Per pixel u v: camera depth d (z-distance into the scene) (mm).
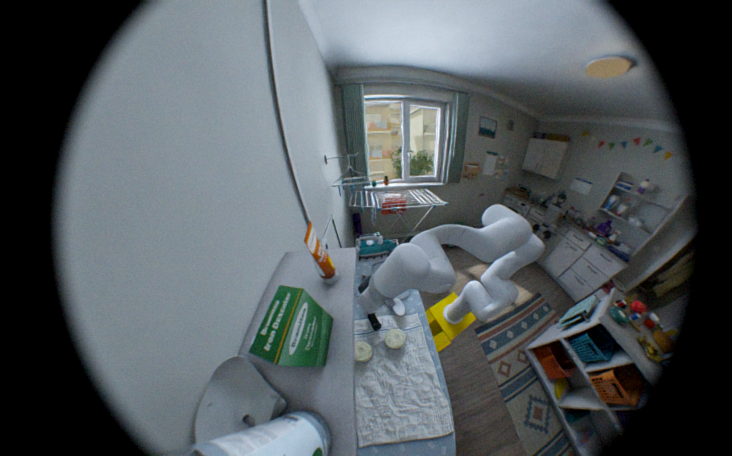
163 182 54
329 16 255
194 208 102
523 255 237
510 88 728
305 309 125
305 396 89
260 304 208
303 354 97
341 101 1102
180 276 72
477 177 1778
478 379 547
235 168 179
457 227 260
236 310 149
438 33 370
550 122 873
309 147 568
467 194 1964
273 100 251
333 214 952
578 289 584
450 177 1711
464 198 2008
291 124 379
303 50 317
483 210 2190
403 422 167
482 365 631
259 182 258
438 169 1772
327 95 818
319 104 657
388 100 1218
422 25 329
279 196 348
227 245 163
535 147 1202
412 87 1056
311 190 605
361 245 853
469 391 492
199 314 83
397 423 167
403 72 930
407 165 1728
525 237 187
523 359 509
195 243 102
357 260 852
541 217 1233
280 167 347
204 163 111
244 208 212
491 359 641
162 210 56
